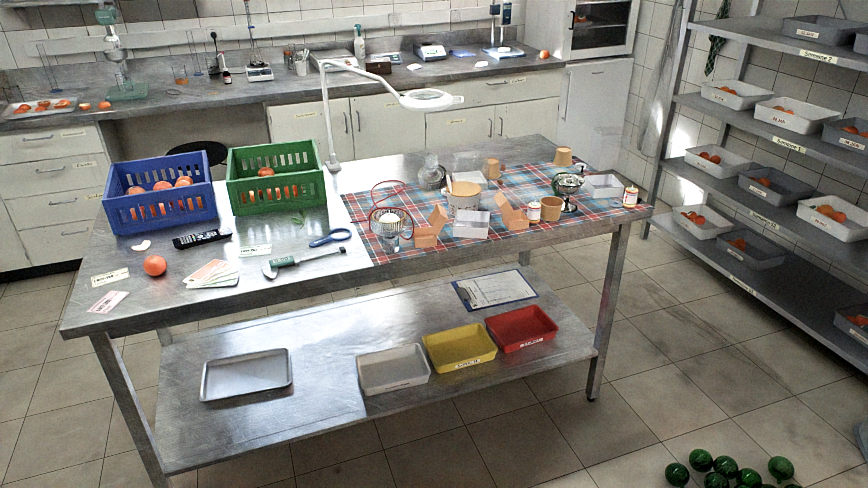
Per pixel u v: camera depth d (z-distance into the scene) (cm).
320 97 313.8
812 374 239.7
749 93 281.8
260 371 206.8
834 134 227.8
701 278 301.8
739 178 277.5
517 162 214.4
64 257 307.0
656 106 358.4
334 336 223.7
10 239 293.2
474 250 163.9
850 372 240.3
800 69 271.5
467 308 237.2
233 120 338.3
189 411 191.5
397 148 342.7
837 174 263.9
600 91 380.0
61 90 308.6
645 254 323.2
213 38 334.3
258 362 210.9
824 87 262.1
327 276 151.1
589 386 225.1
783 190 273.9
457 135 352.3
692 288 294.2
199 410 191.8
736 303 282.6
